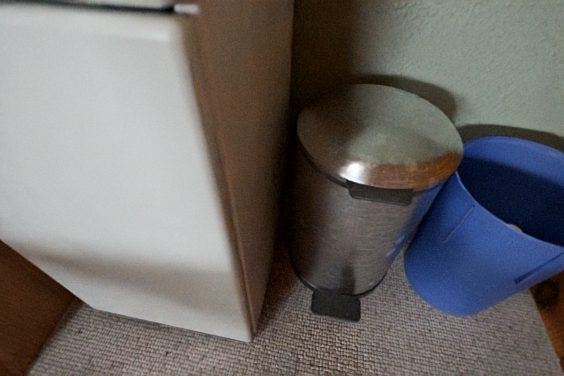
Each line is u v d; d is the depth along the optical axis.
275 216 0.564
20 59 0.147
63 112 0.170
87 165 0.205
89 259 0.346
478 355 0.534
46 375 0.501
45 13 0.130
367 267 0.488
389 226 0.396
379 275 0.543
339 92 0.429
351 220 0.395
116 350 0.529
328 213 0.409
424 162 0.335
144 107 0.155
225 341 0.542
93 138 0.182
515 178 0.529
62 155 0.201
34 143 0.197
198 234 0.249
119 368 0.510
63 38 0.134
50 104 0.167
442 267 0.507
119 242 0.293
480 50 0.457
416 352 0.535
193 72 0.141
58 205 0.258
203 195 0.205
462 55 0.467
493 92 0.501
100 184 0.220
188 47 0.132
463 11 0.423
